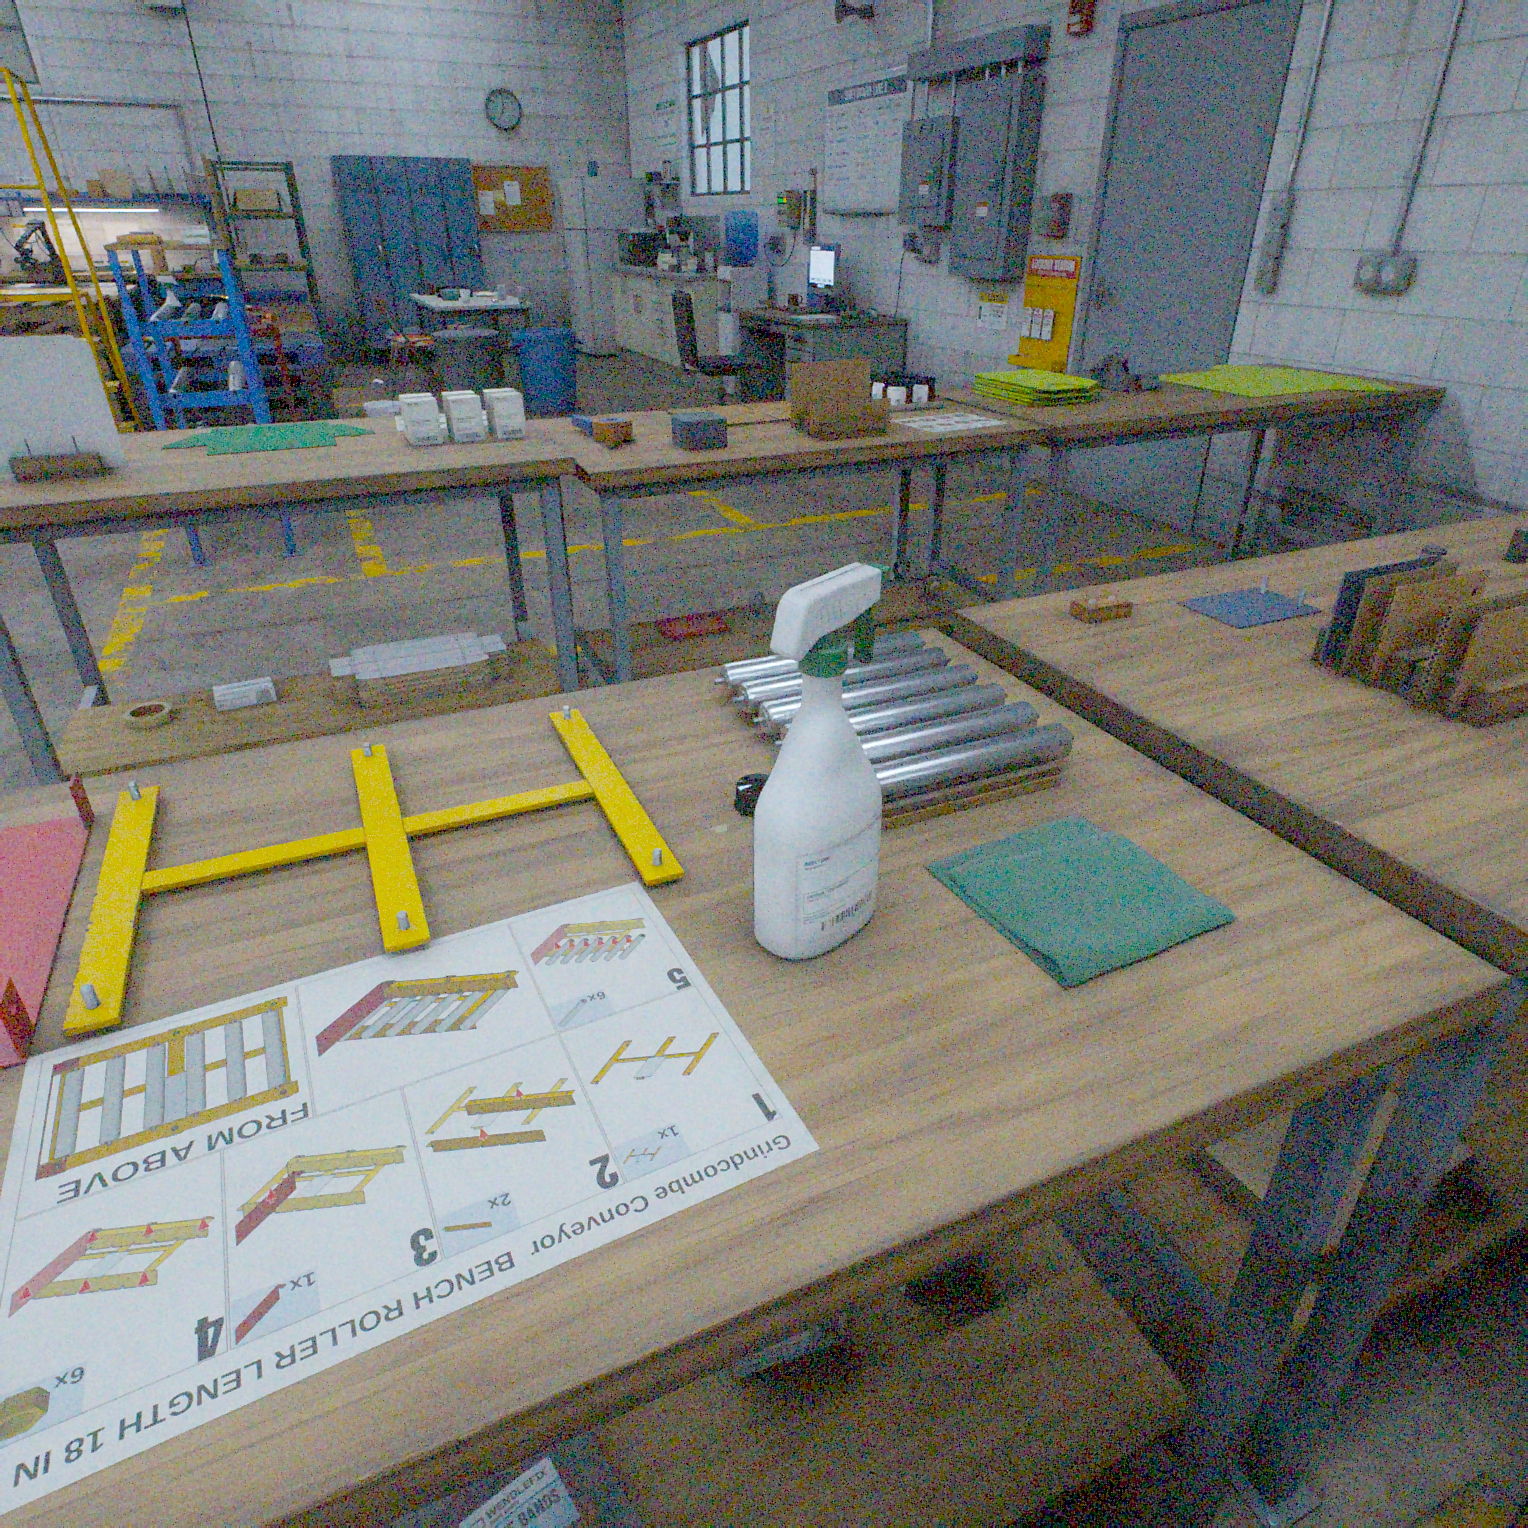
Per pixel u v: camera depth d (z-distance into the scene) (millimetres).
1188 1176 1319
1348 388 3488
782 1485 1000
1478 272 3409
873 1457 1022
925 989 703
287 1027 670
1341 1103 777
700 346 8467
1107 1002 691
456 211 9777
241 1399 461
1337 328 3895
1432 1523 1155
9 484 2106
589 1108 609
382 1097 617
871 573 650
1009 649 1233
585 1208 547
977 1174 567
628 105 10383
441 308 7521
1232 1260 1214
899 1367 1101
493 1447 459
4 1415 456
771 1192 557
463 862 841
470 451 2412
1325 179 3826
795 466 2607
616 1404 485
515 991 700
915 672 1080
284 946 745
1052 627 1267
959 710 1026
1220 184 4247
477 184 10148
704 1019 676
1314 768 943
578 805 923
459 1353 479
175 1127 597
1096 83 4740
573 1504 958
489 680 2686
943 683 1074
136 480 2141
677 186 9616
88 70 8628
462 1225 539
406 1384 466
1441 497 3661
